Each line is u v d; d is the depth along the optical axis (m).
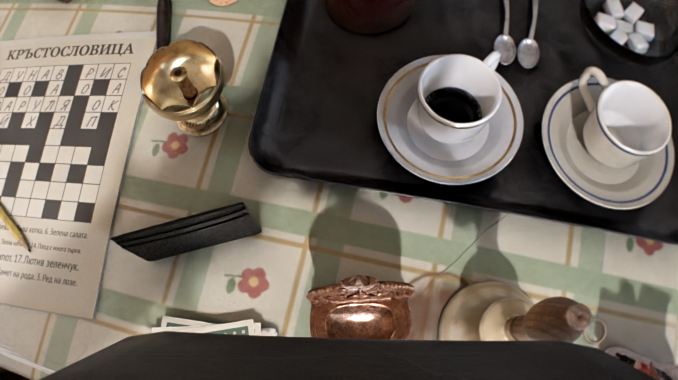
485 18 0.424
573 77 0.398
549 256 0.366
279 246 0.399
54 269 0.420
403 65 0.423
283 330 0.381
